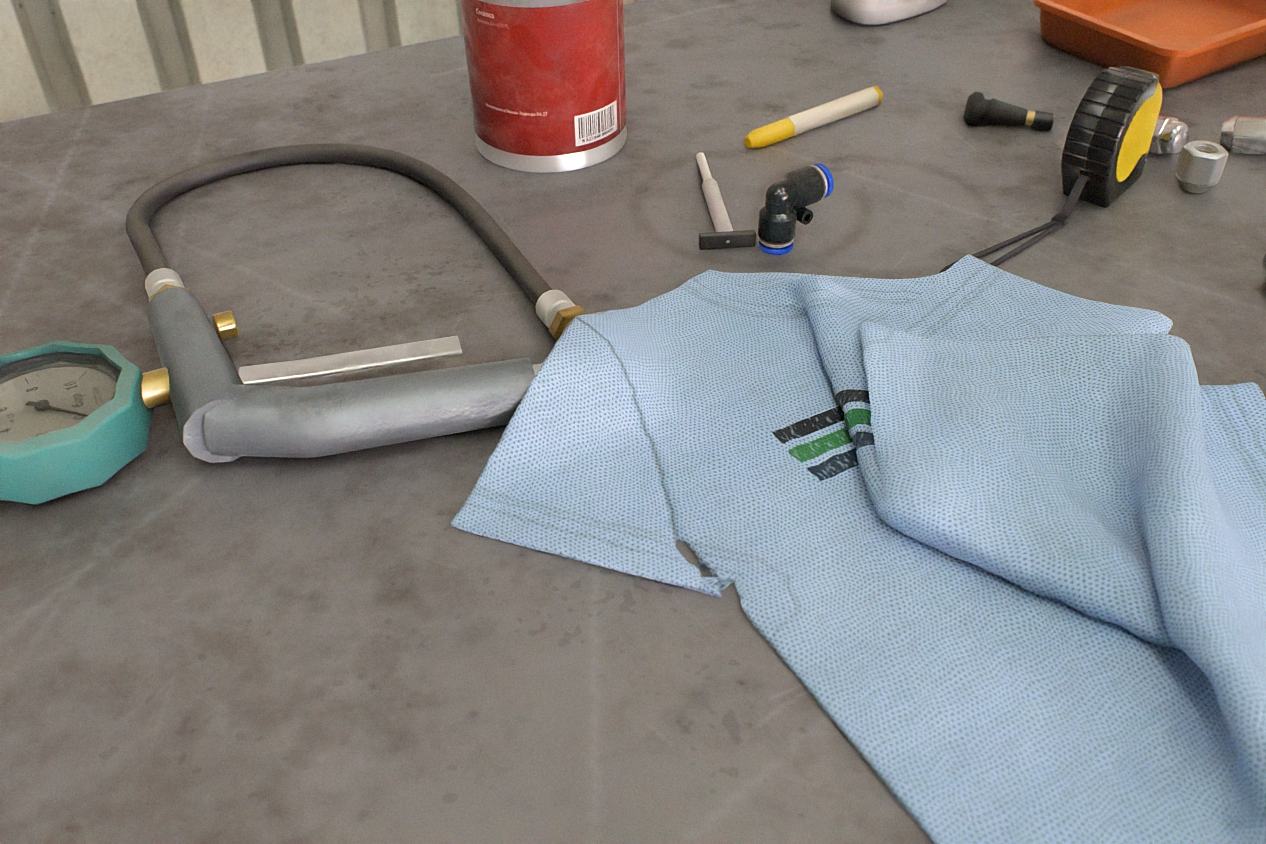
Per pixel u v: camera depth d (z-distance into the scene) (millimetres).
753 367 490
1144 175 620
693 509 424
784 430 458
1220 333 508
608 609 391
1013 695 358
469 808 333
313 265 563
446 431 450
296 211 604
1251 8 775
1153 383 444
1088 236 573
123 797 338
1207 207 593
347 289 546
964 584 394
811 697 361
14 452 414
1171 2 805
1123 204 597
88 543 418
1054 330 501
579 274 553
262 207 608
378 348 483
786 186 547
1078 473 433
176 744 352
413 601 395
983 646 373
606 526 418
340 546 415
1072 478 429
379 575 404
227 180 632
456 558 410
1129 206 595
